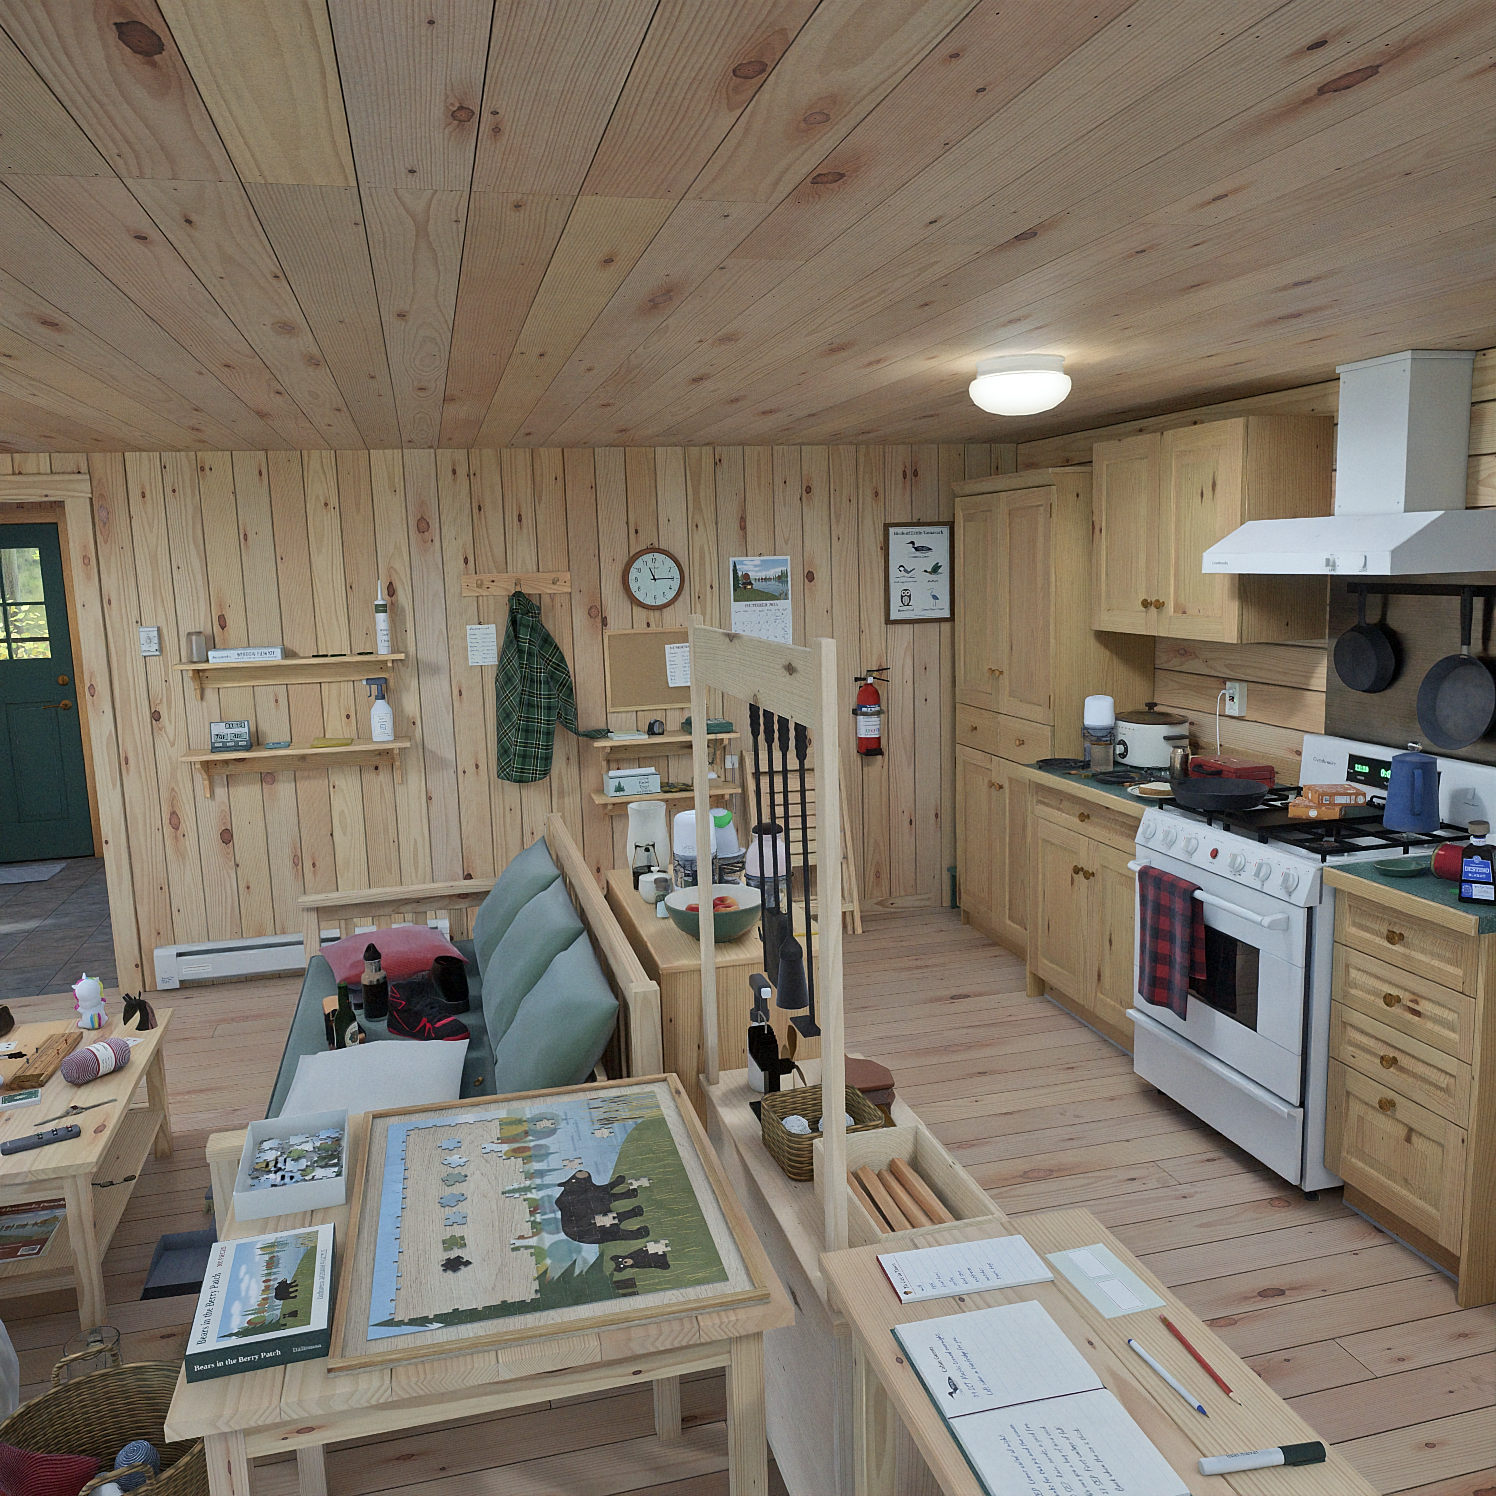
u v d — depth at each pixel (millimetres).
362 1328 1627
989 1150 3566
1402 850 3246
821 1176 2113
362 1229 1871
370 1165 2070
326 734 5186
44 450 4680
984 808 5345
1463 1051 2722
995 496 5039
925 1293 1599
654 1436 2447
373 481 5094
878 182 1612
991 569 5136
